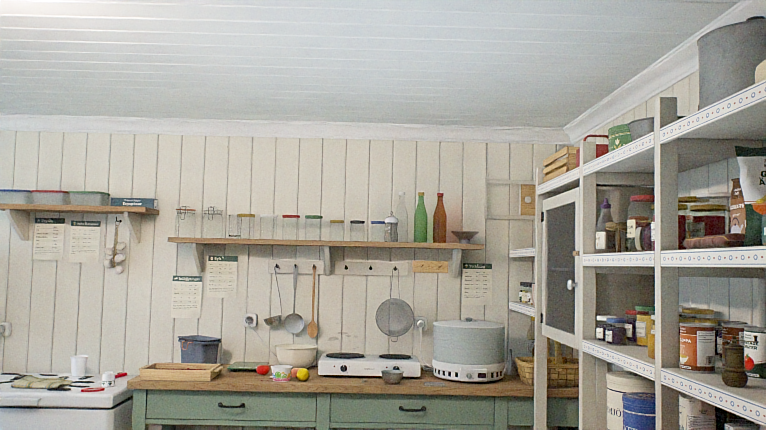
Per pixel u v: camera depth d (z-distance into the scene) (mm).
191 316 3504
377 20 2041
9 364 3482
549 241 2884
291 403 2986
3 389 2956
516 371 3339
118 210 3323
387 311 3532
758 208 1339
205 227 3545
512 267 3558
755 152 1376
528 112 3210
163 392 2980
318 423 2978
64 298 3509
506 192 3583
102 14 2042
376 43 2253
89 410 2895
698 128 1523
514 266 3558
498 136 3583
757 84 1283
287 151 3578
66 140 3563
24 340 3491
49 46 2361
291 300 3528
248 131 3564
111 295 3514
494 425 2993
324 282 3536
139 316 3509
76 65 2589
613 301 2408
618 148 2009
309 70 2587
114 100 3152
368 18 2027
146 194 3551
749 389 1394
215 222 3547
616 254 2004
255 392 2986
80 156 3559
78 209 3321
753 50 1474
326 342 3516
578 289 2433
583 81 2655
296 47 2317
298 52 2367
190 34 2204
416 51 2327
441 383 3019
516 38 2173
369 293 3536
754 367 1516
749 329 1530
